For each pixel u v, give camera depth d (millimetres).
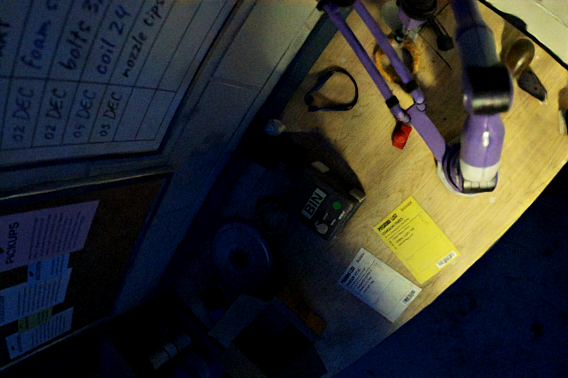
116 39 370
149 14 382
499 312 1481
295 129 712
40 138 373
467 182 513
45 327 669
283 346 1049
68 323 759
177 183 789
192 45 491
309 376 838
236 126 821
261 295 1056
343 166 862
